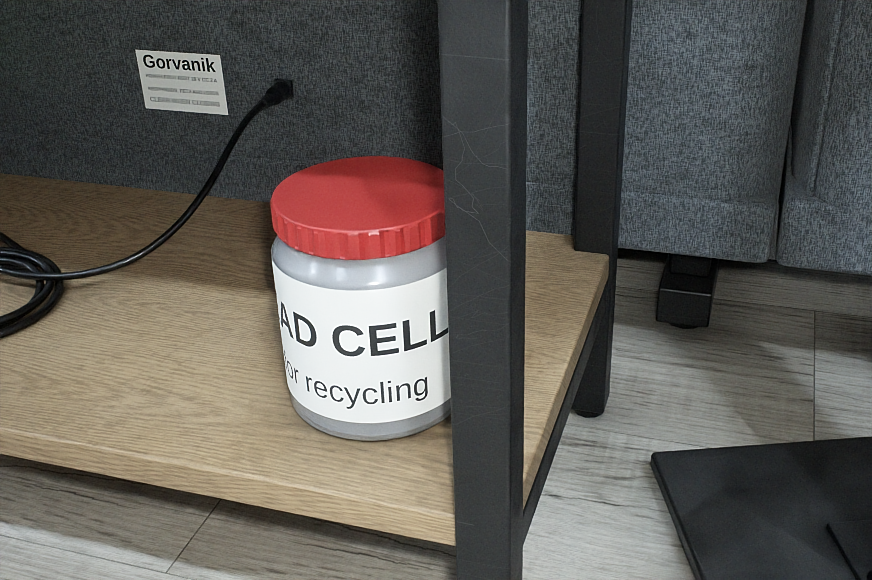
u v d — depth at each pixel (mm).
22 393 533
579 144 616
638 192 692
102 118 798
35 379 544
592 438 693
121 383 538
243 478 469
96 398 526
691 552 571
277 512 639
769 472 625
